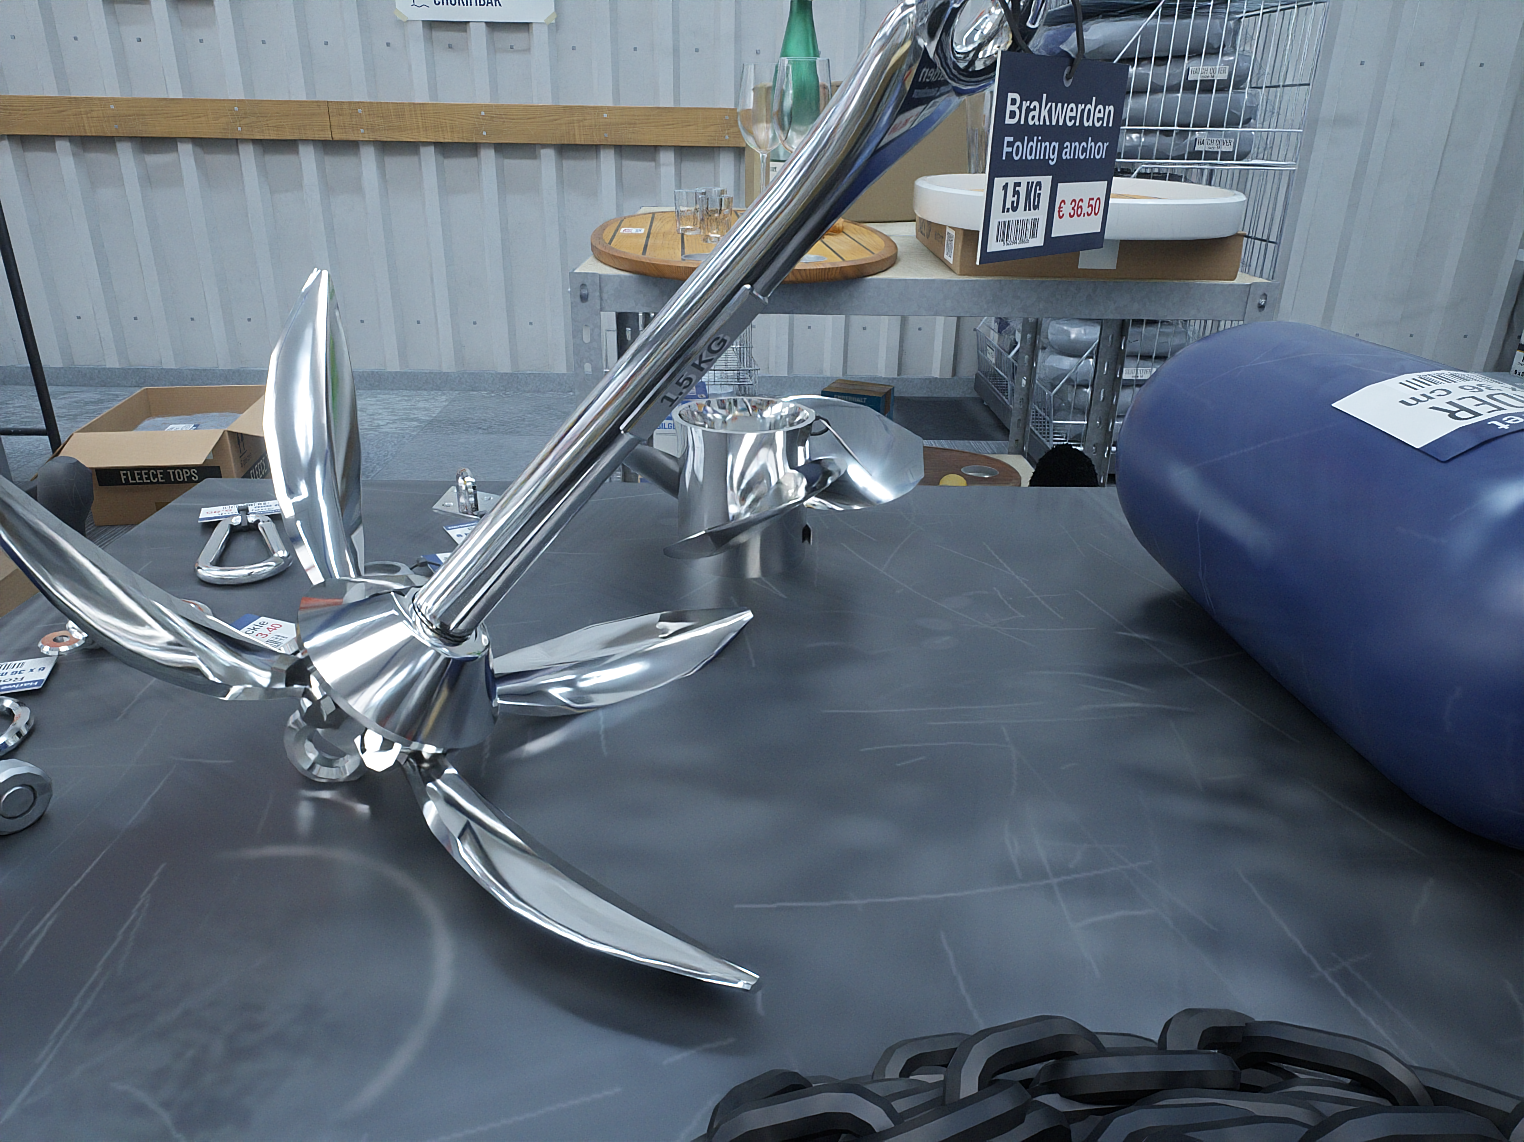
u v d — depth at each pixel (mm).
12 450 3102
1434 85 3528
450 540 518
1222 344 425
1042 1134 135
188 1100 223
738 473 461
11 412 3483
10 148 3509
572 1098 225
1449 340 3870
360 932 270
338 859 296
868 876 293
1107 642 427
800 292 1340
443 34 3423
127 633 232
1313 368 373
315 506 342
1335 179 3643
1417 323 3844
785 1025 244
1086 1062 146
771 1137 136
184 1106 222
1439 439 305
